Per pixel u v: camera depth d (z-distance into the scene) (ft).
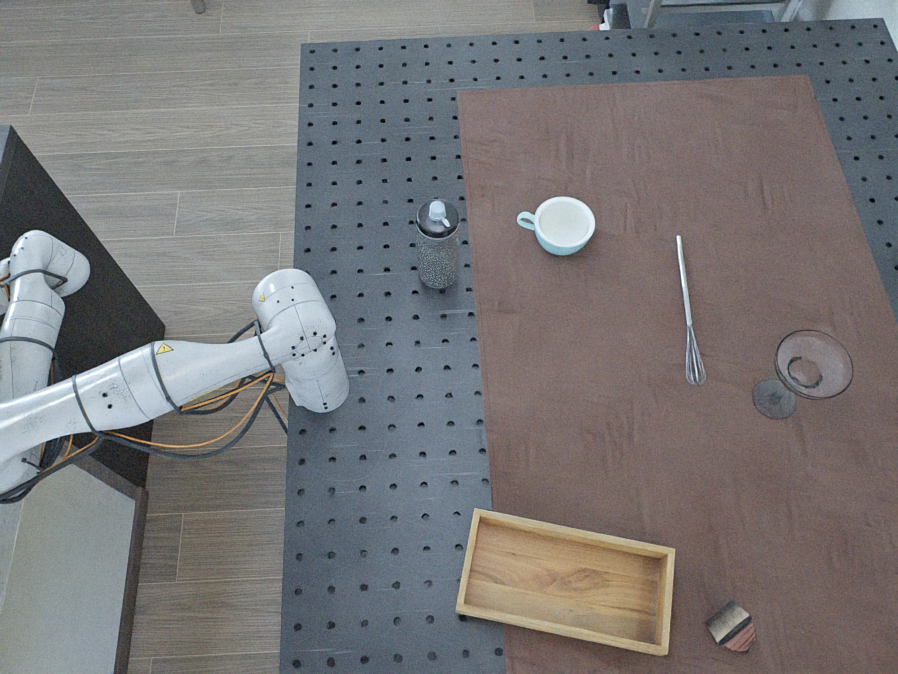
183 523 6.651
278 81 8.901
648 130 4.925
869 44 5.251
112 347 6.219
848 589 3.675
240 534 6.607
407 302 4.382
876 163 4.802
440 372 4.188
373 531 3.811
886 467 3.938
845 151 4.845
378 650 3.568
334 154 4.855
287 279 3.204
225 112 8.698
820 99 5.036
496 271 4.466
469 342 4.268
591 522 3.822
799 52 5.222
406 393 4.135
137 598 6.379
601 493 3.886
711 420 4.056
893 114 4.977
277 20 9.338
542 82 5.114
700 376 4.167
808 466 3.943
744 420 4.055
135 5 9.465
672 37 5.290
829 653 3.550
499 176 4.769
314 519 3.838
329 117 4.990
